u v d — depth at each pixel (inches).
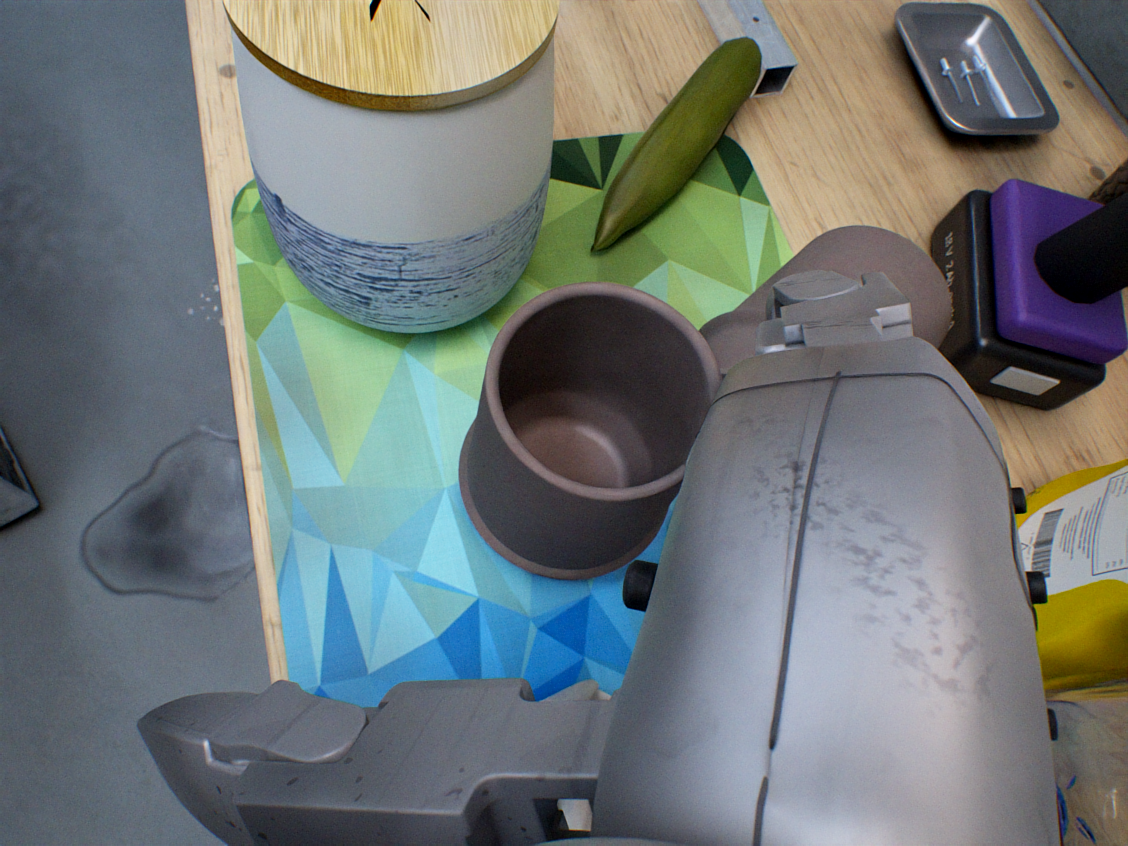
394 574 12.27
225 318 13.90
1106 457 15.40
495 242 11.45
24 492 43.02
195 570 45.63
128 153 57.19
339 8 8.93
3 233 52.97
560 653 12.13
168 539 46.08
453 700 3.96
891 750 2.22
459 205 10.30
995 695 2.36
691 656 2.72
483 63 8.89
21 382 48.80
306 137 9.31
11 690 41.61
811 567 2.70
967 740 2.24
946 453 2.94
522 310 9.57
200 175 57.29
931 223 17.37
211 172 15.13
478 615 12.19
